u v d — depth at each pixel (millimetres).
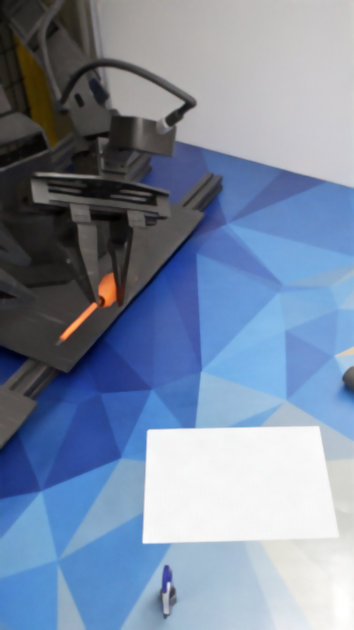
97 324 790
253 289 894
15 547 627
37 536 635
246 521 648
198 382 775
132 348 813
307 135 1043
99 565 615
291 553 626
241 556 623
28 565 614
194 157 1135
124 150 540
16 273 841
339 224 1002
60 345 765
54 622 578
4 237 521
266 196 1053
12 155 792
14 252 534
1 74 1993
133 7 1026
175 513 654
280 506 660
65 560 618
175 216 949
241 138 1106
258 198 1049
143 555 623
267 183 1080
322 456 703
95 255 558
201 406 750
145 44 1064
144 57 1082
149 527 643
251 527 644
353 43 908
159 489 673
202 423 733
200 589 600
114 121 506
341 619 583
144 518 649
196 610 587
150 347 815
